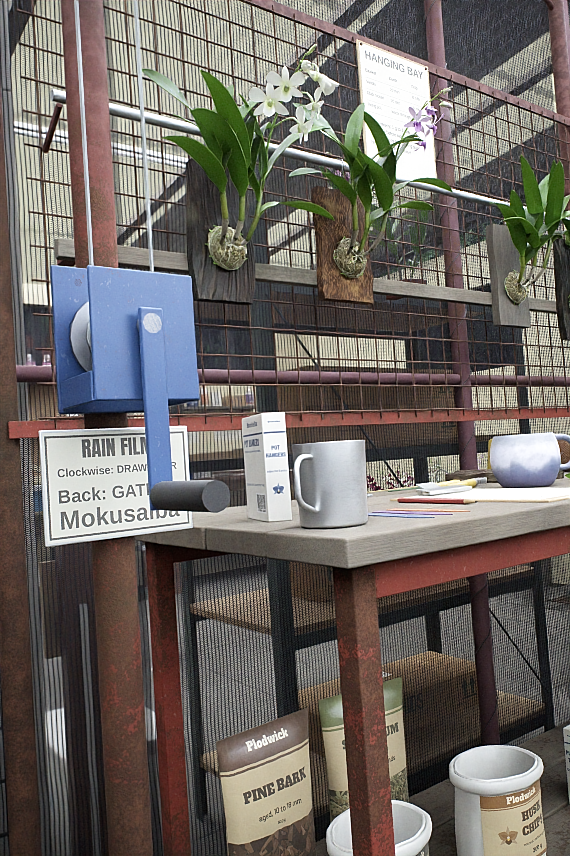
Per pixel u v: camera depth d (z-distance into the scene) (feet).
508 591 6.179
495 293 5.024
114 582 2.230
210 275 3.608
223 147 3.417
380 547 2.151
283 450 2.787
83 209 2.282
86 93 2.297
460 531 2.367
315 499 2.368
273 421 2.782
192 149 3.298
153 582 3.354
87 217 2.119
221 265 3.618
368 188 3.968
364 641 2.208
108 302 1.994
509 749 3.504
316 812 4.815
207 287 3.608
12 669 3.215
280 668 5.042
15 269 4.322
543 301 5.420
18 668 3.223
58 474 2.120
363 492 2.409
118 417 2.273
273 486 2.764
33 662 3.809
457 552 2.499
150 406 1.995
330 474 2.351
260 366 4.827
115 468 2.227
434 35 5.931
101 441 2.207
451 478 4.638
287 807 3.338
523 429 6.476
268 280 3.922
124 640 2.229
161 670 3.317
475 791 3.170
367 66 4.744
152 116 3.494
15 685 3.213
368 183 3.952
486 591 5.754
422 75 5.065
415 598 5.514
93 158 2.290
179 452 2.362
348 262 4.089
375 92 4.770
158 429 2.005
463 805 3.245
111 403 2.247
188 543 2.852
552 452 3.677
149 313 2.015
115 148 4.319
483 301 4.993
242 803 3.213
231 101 3.309
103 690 2.232
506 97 5.694
